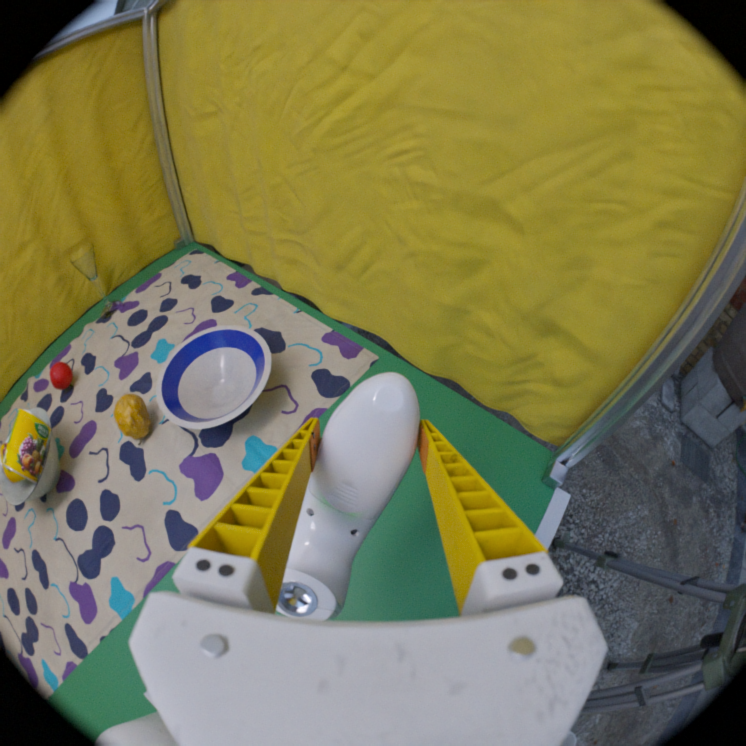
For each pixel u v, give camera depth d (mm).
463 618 53
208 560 67
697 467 1157
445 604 320
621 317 269
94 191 474
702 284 164
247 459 428
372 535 376
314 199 432
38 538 266
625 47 90
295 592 143
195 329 584
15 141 176
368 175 365
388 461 160
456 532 96
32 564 229
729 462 1146
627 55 96
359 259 481
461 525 92
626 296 251
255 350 477
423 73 220
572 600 52
